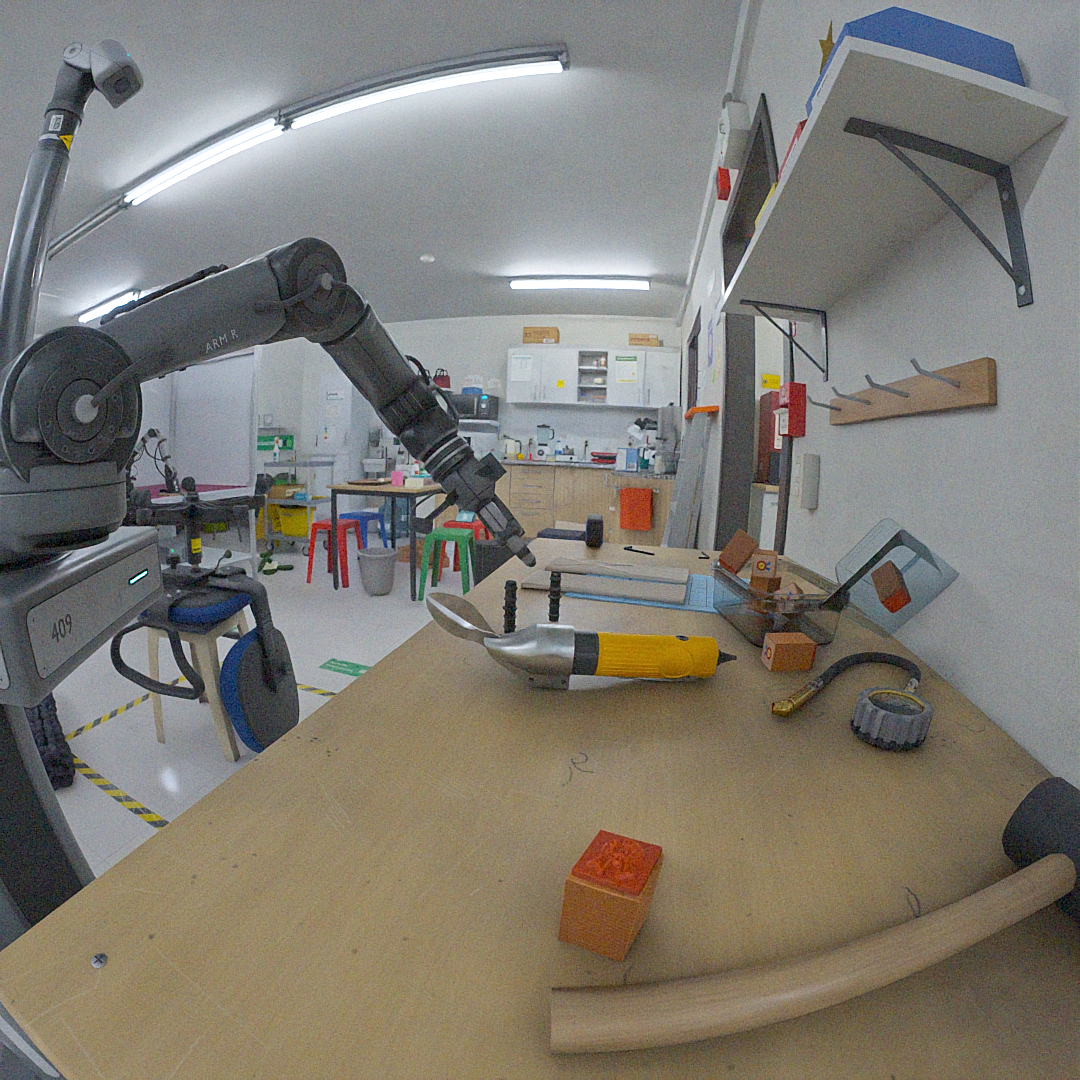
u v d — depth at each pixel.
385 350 0.491
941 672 0.435
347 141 1.802
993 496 0.365
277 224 2.629
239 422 3.231
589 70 1.345
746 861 0.213
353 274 3.838
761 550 0.642
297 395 6.015
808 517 1.014
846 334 0.770
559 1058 0.106
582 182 2.322
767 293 0.837
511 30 1.122
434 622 0.591
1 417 0.148
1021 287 0.275
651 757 0.325
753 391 2.128
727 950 0.154
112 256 2.415
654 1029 0.103
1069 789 0.132
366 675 0.434
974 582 0.393
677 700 0.412
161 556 2.799
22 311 0.304
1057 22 0.131
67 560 0.268
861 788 0.259
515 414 5.527
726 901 0.185
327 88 1.357
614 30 1.095
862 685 0.415
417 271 3.875
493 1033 0.117
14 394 0.150
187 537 1.371
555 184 2.365
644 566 0.890
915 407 0.515
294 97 1.368
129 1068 0.064
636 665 0.429
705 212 2.351
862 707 0.322
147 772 1.141
